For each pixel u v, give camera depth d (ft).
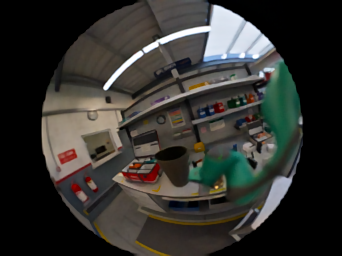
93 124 3.746
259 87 1.543
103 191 2.603
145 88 8.724
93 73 2.673
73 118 2.085
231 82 1.631
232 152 0.492
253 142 1.399
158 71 2.799
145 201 1.932
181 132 3.303
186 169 1.290
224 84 1.732
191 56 5.403
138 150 3.088
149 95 3.232
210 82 2.030
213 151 0.564
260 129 1.405
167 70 2.695
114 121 6.016
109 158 4.124
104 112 4.965
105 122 4.956
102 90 4.741
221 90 2.427
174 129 3.356
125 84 6.713
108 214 1.454
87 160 2.590
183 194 1.133
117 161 5.087
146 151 2.947
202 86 2.048
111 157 4.328
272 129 0.187
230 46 2.952
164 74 3.031
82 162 2.178
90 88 3.385
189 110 2.880
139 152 3.057
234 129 2.607
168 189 1.385
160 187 1.506
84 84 2.744
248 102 1.722
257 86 1.639
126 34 1.472
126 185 1.707
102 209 1.592
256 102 1.487
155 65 5.809
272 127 0.186
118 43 1.820
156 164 2.048
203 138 3.099
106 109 5.102
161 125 3.476
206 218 1.342
